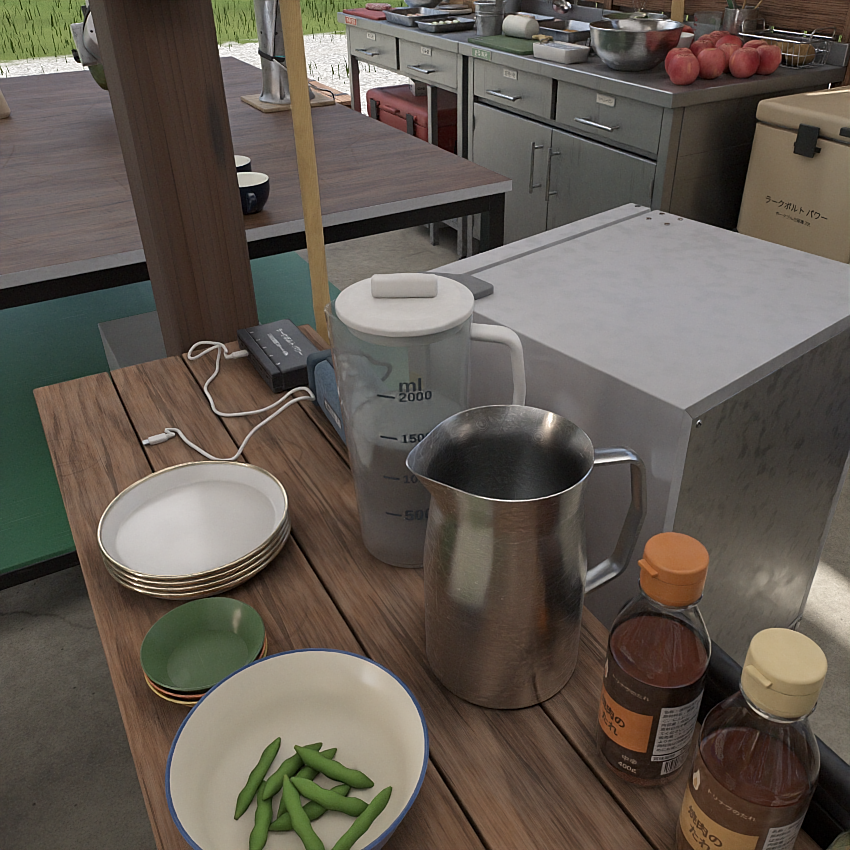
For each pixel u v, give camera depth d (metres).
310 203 1.130
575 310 1.012
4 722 1.540
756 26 2.665
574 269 1.123
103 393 1.011
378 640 0.667
